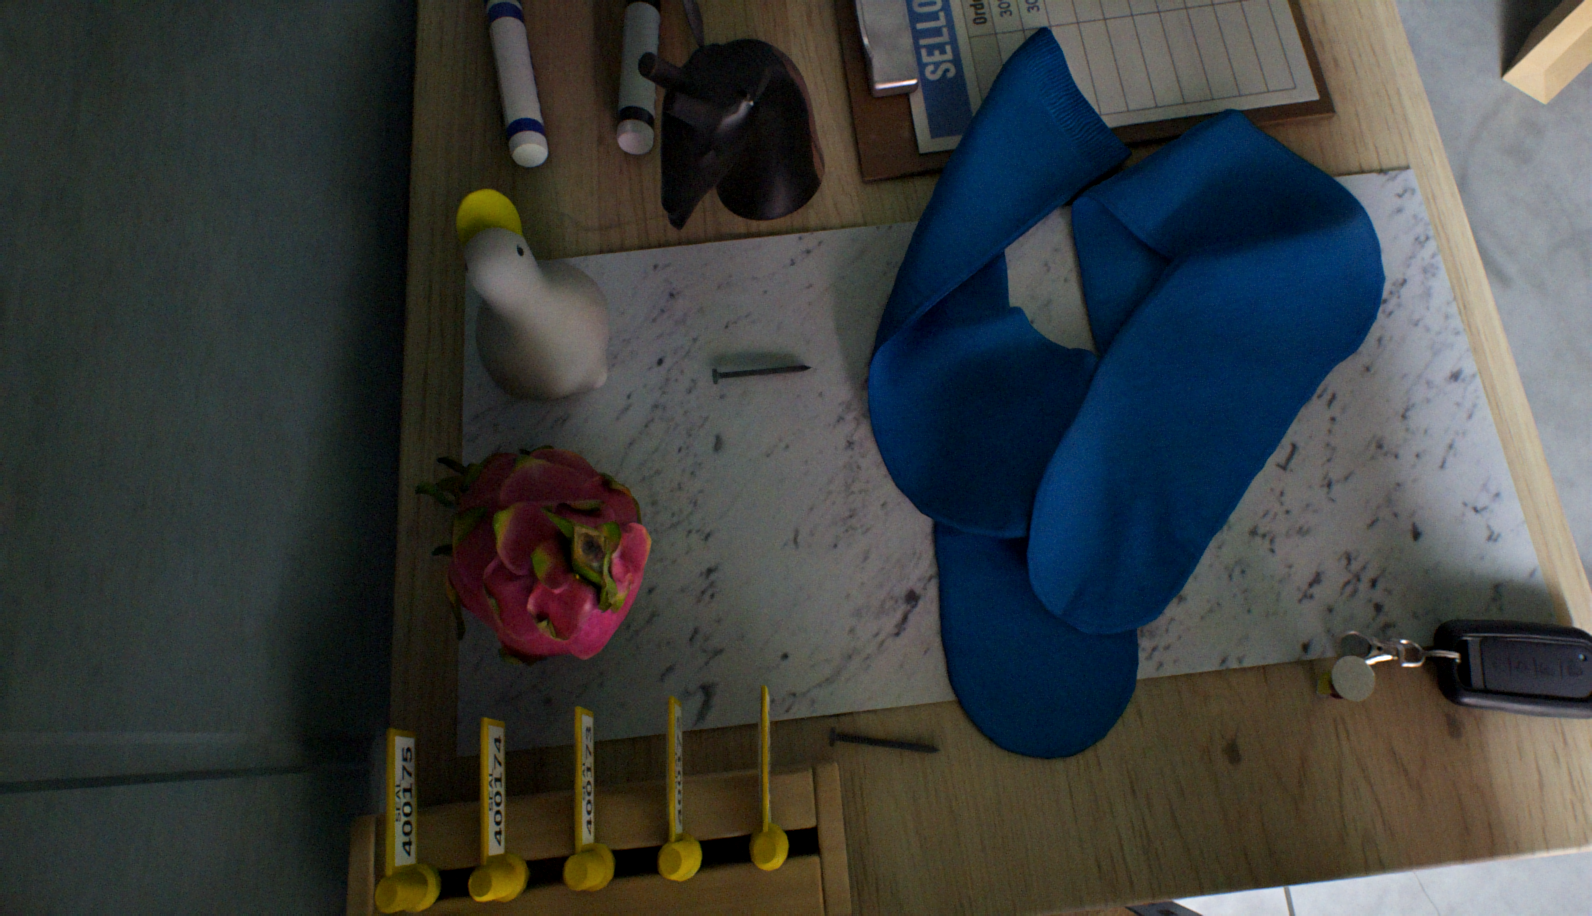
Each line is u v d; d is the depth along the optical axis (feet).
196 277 0.984
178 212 0.964
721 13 1.518
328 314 1.264
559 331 1.188
